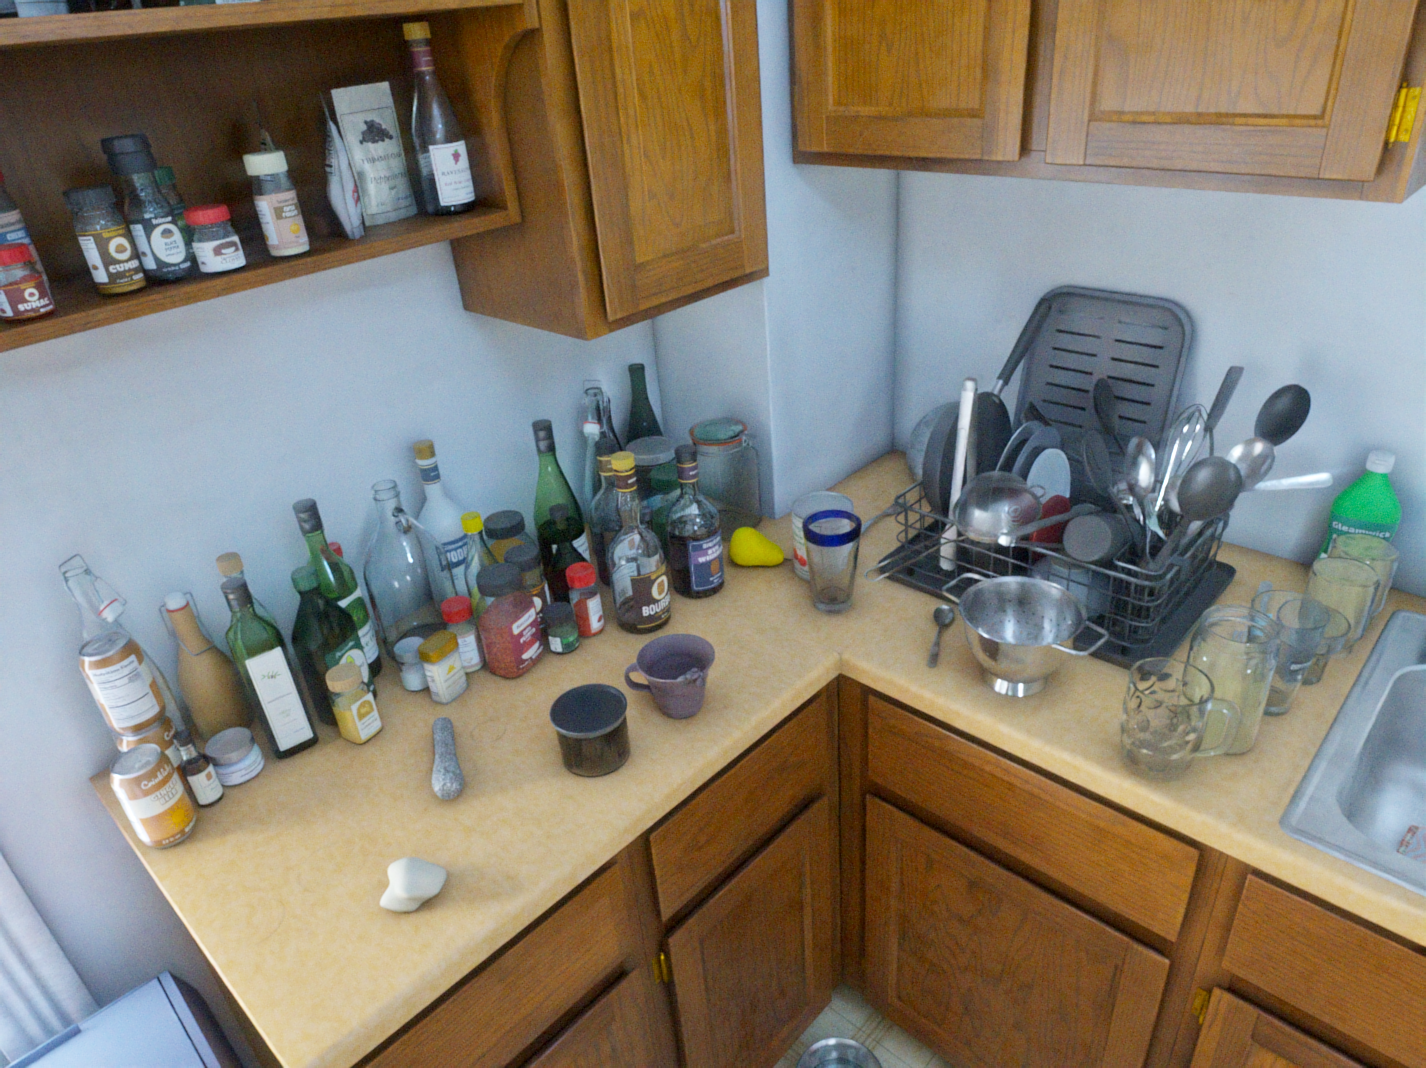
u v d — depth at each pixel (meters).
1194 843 1.137
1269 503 1.521
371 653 1.413
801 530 1.544
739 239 1.433
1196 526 1.367
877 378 1.887
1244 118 1.052
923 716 1.374
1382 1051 1.057
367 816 1.182
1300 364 1.408
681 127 1.286
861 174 1.659
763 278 1.556
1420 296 1.271
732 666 1.395
